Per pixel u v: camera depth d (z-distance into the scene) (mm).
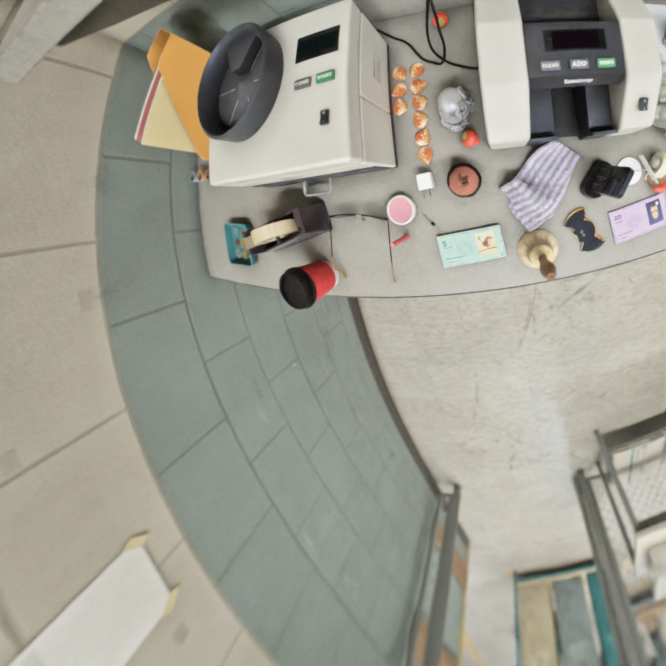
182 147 316
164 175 340
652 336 1276
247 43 312
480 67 376
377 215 494
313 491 290
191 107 323
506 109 399
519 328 1264
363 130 379
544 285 1317
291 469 290
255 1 368
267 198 478
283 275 344
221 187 467
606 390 1193
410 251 486
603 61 387
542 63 380
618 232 511
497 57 376
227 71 327
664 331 1283
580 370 1222
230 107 317
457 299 1277
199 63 320
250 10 384
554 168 519
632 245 511
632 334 1277
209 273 413
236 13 369
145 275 219
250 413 307
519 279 489
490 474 987
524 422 1124
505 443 1074
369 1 490
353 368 929
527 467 1019
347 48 353
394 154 499
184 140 320
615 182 432
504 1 394
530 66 383
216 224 446
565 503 907
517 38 377
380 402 980
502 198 516
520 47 378
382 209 497
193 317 304
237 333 425
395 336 1206
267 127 320
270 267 447
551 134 463
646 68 394
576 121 536
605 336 1271
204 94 283
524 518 847
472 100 532
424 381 1156
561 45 384
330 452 468
